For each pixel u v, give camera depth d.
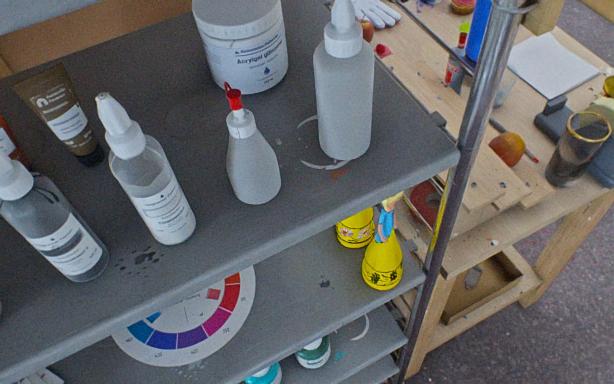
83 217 0.509
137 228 0.497
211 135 0.562
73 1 0.231
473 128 0.503
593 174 0.939
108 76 0.629
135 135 0.376
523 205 0.874
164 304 0.463
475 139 0.516
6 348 0.435
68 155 0.557
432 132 0.546
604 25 2.507
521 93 1.080
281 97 0.590
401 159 0.527
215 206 0.507
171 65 0.634
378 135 0.548
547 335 1.651
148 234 0.493
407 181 0.518
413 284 0.773
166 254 0.479
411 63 1.153
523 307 1.703
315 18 0.671
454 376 1.594
